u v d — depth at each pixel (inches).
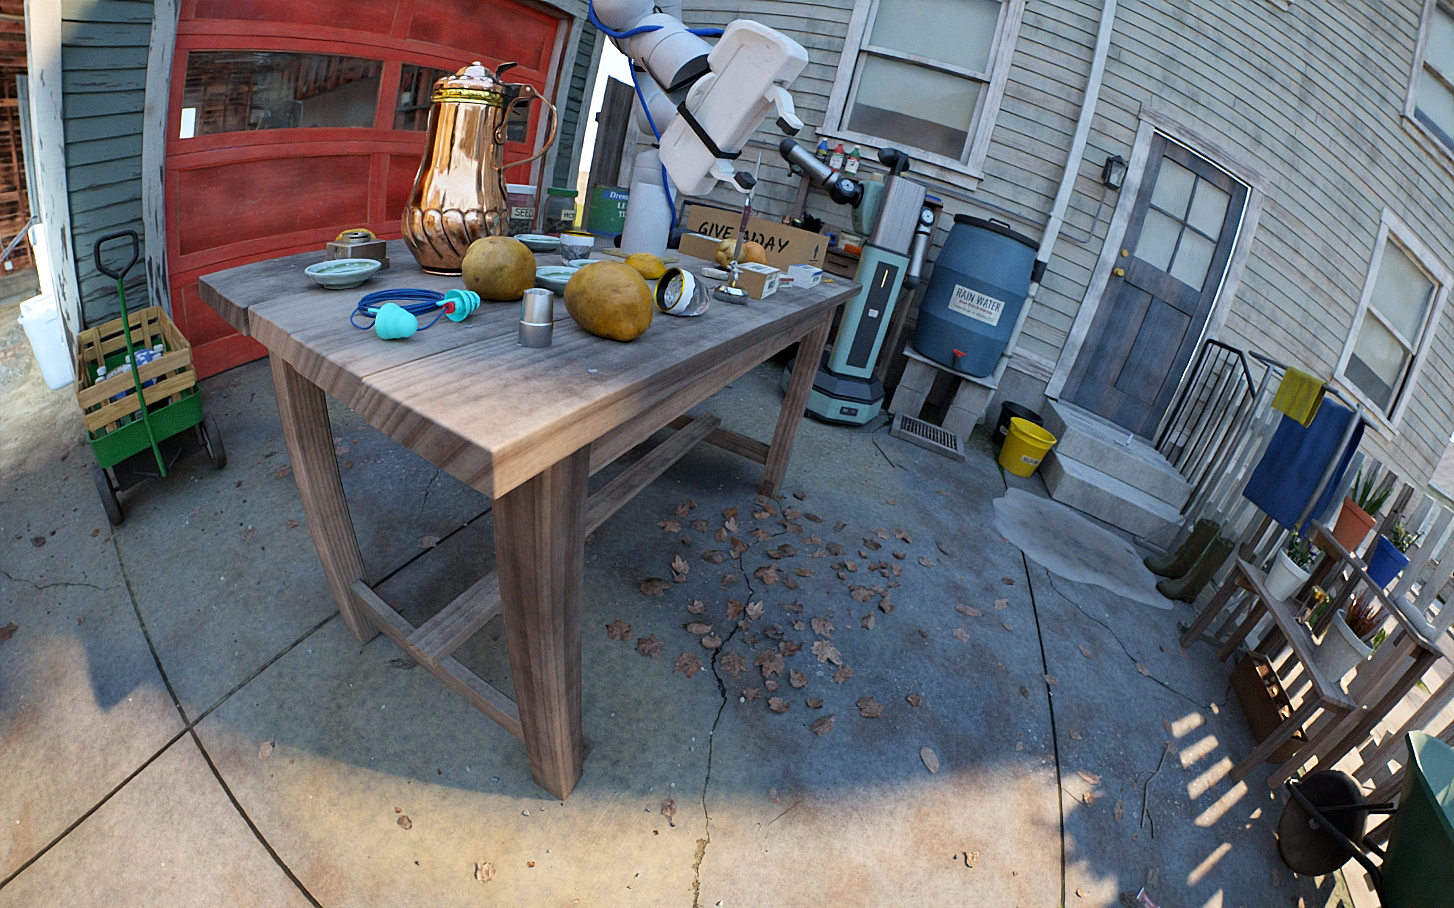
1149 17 64.56
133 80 19.43
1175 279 93.41
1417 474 63.68
